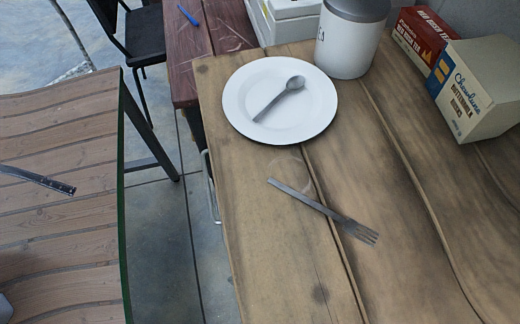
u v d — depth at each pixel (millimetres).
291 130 472
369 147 469
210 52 822
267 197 430
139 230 1322
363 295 360
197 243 1289
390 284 365
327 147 471
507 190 423
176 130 1597
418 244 390
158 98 1715
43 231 586
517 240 385
